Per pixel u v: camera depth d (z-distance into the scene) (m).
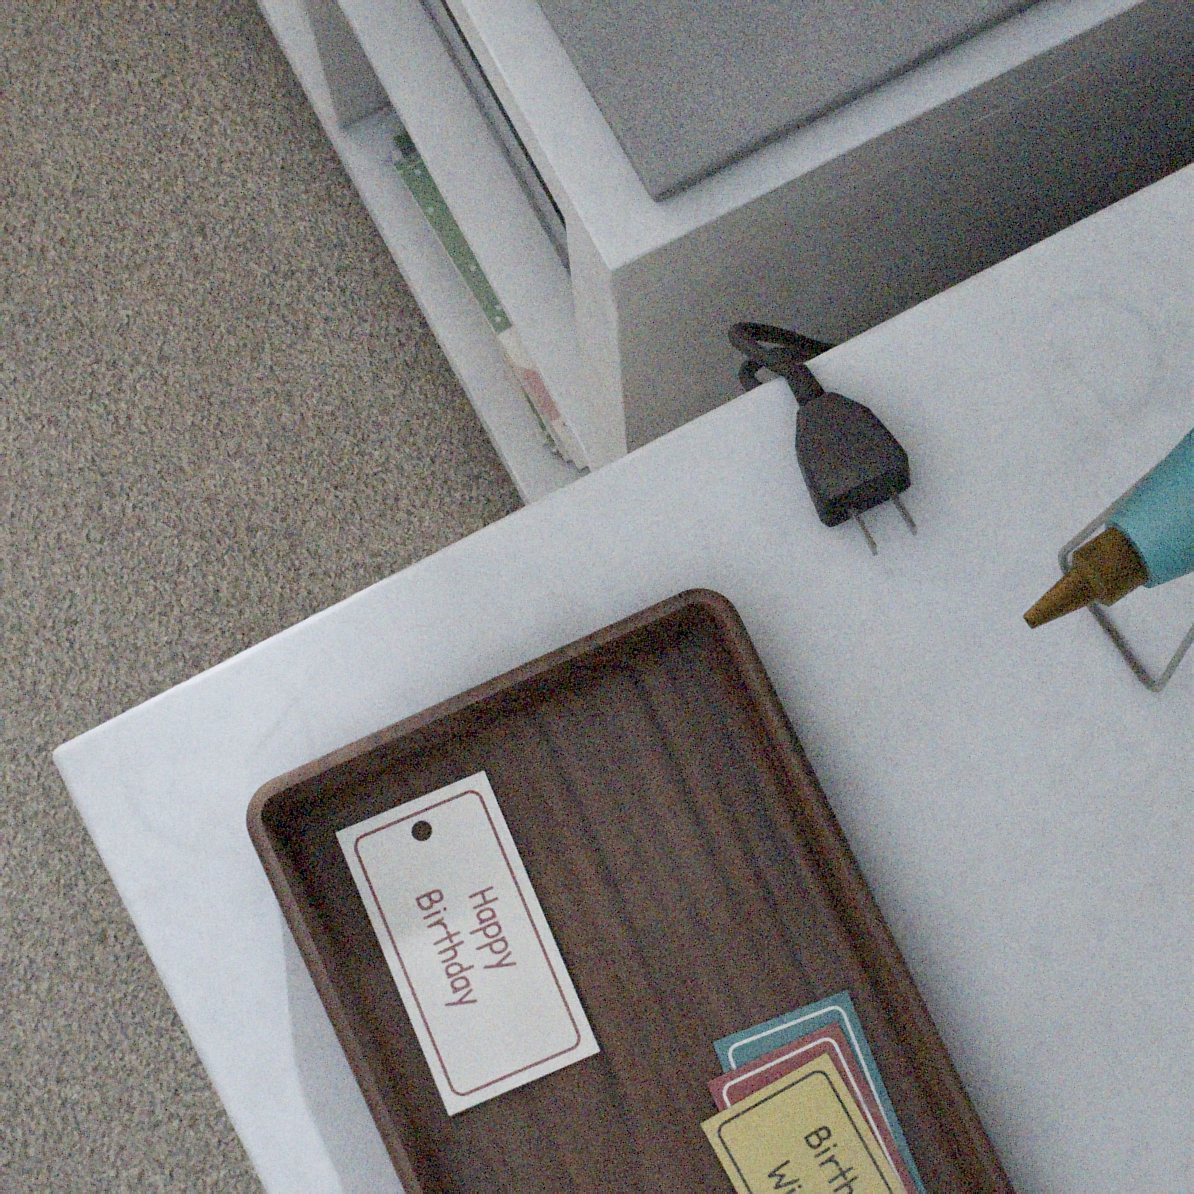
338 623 1.023
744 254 1.212
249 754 1.014
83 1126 1.877
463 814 1.002
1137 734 1.017
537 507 1.032
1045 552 1.029
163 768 1.012
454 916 0.995
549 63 1.171
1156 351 1.044
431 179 1.943
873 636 1.023
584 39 1.160
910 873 1.007
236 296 1.987
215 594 1.946
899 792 1.012
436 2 1.435
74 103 2.013
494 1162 0.980
